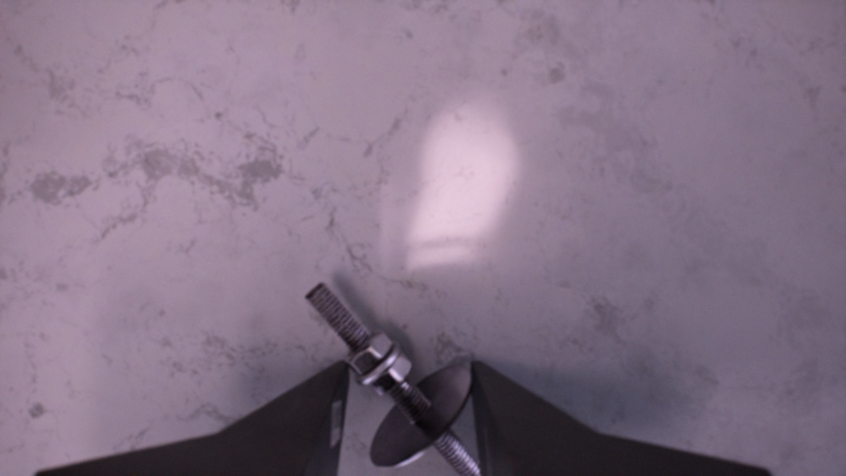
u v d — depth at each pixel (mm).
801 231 126
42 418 147
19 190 141
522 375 134
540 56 127
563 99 127
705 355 130
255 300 139
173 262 140
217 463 77
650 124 126
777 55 122
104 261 141
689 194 127
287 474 75
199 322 141
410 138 131
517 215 131
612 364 132
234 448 82
